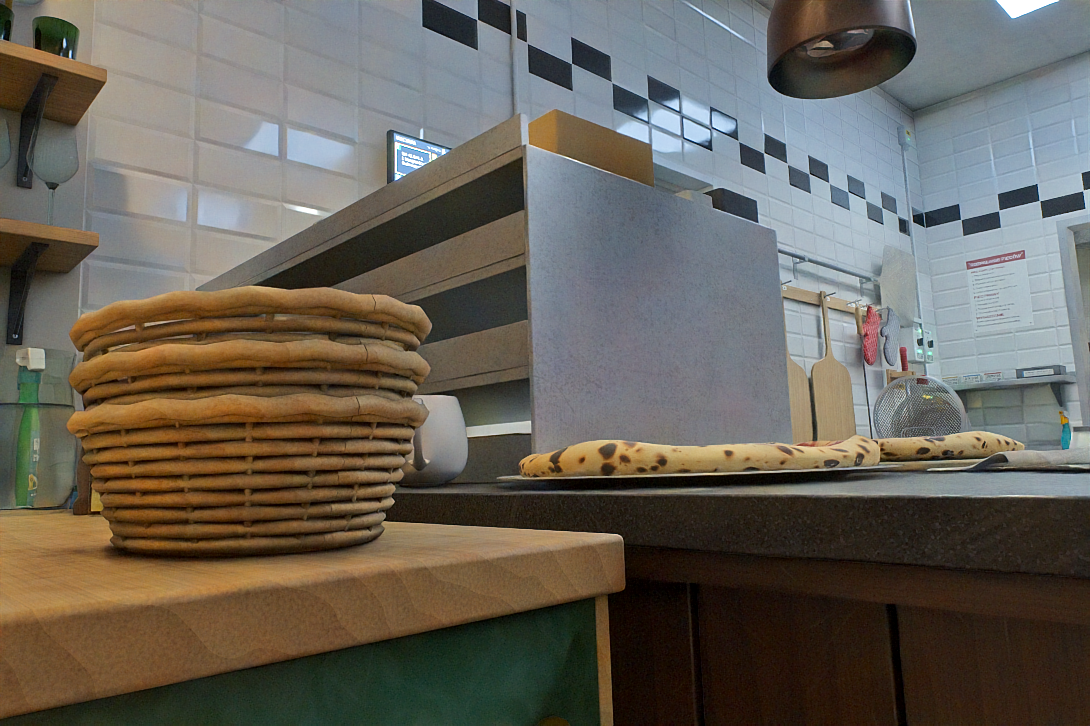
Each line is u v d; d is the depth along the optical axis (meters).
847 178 3.947
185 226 1.644
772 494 0.374
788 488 0.433
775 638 0.428
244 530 0.353
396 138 1.987
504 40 2.374
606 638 0.411
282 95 1.838
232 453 0.342
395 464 0.392
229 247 1.704
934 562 0.316
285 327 0.353
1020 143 4.268
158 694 0.262
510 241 0.865
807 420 3.272
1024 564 0.293
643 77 2.846
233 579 0.282
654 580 0.491
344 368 0.359
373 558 0.334
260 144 1.784
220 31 1.752
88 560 0.367
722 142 3.165
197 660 0.258
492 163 0.899
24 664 0.225
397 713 0.322
